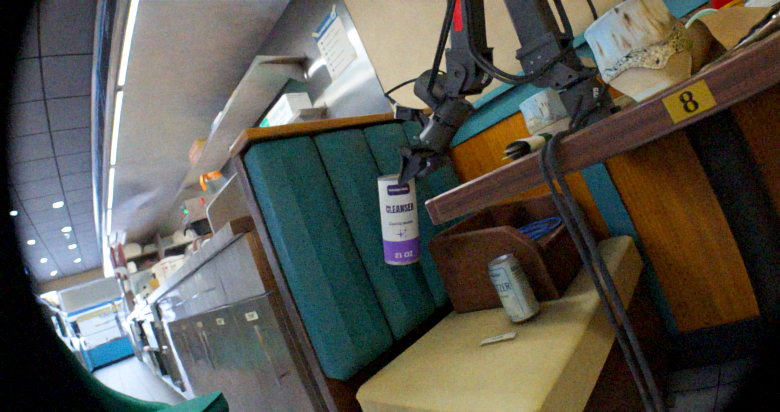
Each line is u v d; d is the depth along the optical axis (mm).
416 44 1368
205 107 2535
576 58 509
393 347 897
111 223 3982
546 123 608
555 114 602
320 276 768
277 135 849
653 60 313
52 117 2675
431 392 560
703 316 851
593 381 528
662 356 811
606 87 456
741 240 379
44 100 2436
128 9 1387
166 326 2219
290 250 762
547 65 466
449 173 1211
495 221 1112
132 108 2113
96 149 3122
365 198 933
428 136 656
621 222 965
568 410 460
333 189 908
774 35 216
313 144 911
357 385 793
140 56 1731
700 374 828
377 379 690
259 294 970
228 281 1076
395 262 704
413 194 719
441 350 694
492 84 1184
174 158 3111
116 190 3161
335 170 920
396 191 698
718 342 820
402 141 1122
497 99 1159
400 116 695
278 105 1802
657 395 277
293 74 1820
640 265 868
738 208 373
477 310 833
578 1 968
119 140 2382
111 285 8984
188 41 1810
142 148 2657
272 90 2019
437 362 651
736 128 375
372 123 1089
